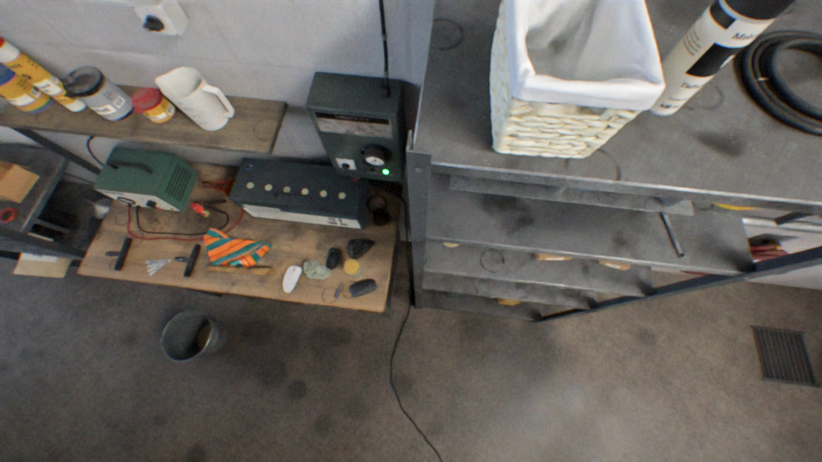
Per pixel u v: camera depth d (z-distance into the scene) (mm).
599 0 441
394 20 749
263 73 954
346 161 1111
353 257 1336
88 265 1350
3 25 903
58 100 992
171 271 1342
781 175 460
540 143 443
